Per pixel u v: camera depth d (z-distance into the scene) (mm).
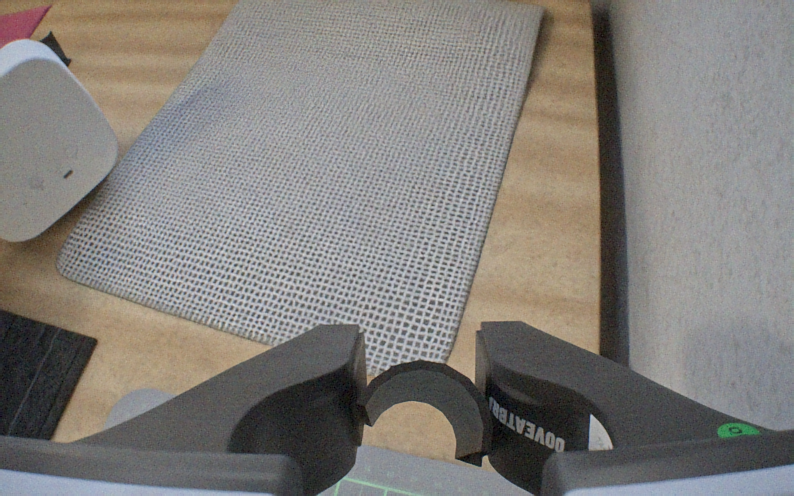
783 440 50
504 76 476
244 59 516
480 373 110
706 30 260
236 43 520
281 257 391
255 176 432
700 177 261
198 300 378
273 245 397
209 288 381
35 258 409
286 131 455
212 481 50
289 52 508
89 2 616
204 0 584
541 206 399
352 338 112
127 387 346
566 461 51
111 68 533
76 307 382
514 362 97
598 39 604
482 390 107
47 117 372
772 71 183
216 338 361
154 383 346
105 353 360
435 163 426
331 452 100
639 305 354
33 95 357
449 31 486
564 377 90
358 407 105
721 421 72
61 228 423
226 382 93
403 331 355
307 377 94
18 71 341
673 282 288
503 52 487
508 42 471
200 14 569
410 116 456
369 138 446
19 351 361
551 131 437
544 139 433
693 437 69
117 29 573
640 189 385
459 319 355
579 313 352
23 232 401
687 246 272
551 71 476
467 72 482
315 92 478
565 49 492
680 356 261
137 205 426
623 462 50
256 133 457
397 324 358
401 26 524
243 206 417
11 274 402
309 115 463
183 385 345
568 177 411
